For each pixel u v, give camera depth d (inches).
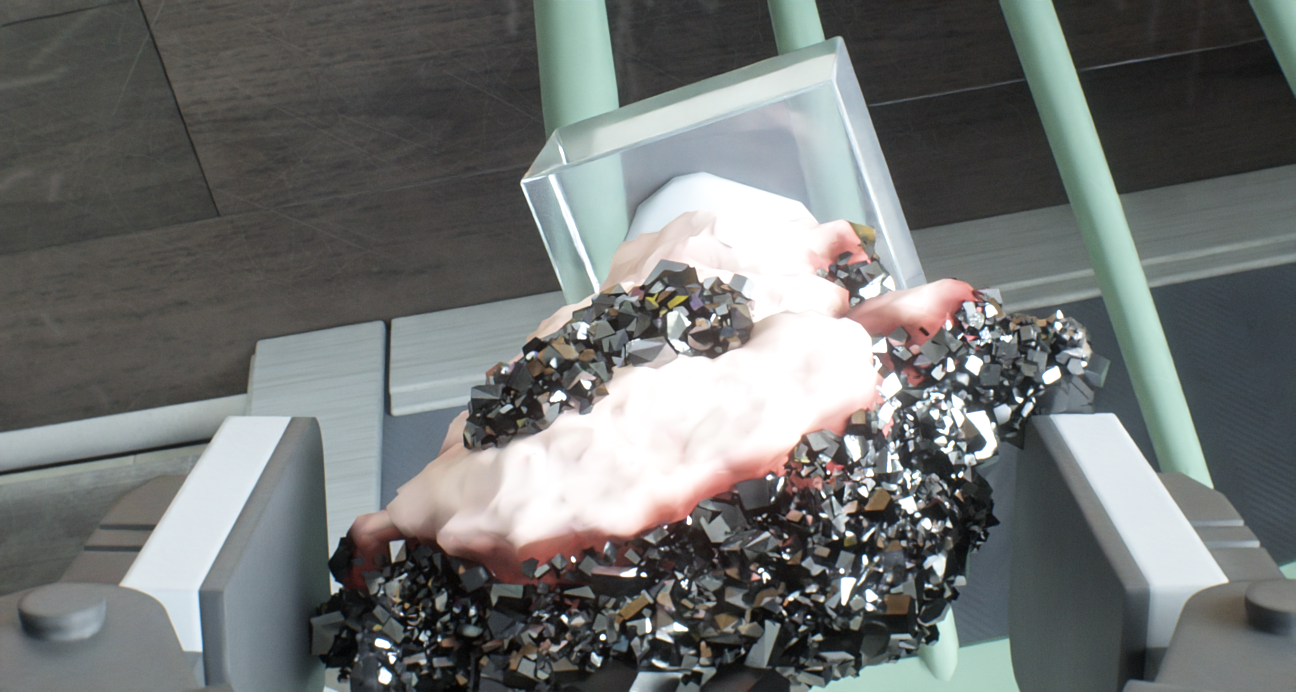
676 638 5.03
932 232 58.37
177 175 55.28
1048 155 57.27
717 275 6.11
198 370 59.92
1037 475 5.82
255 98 53.88
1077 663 5.22
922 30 54.20
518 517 5.23
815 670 5.51
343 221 56.77
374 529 5.78
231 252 57.16
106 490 60.37
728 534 5.25
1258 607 4.33
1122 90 56.01
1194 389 52.63
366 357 57.91
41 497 60.55
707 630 5.00
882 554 5.12
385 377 57.96
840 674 5.61
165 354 59.42
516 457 5.37
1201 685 4.08
